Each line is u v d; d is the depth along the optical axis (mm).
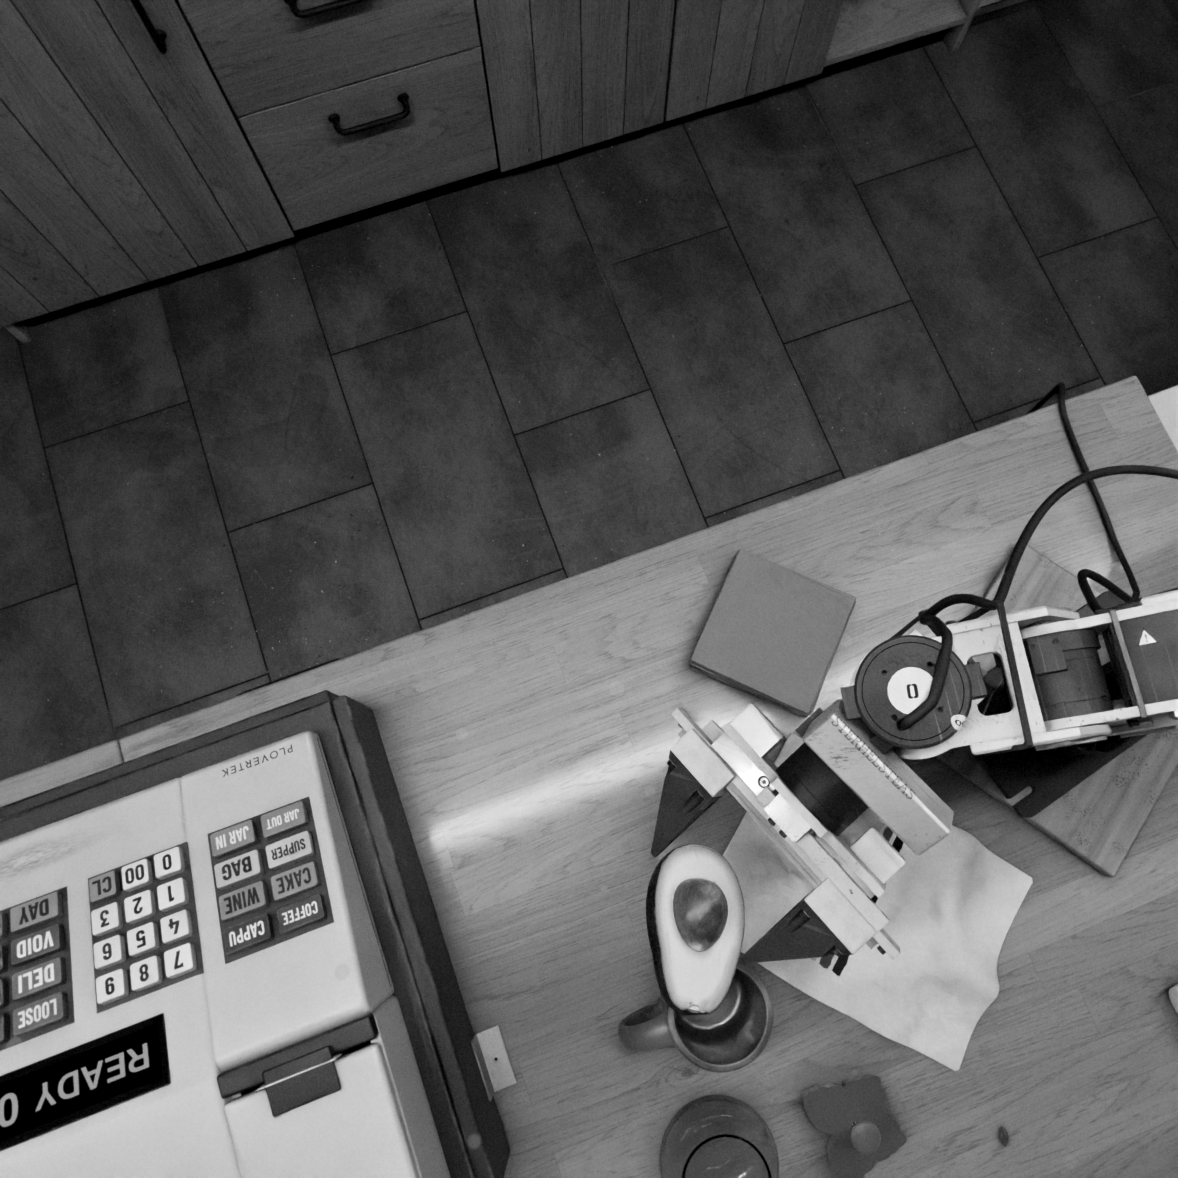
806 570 976
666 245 2108
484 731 931
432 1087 758
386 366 2026
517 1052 861
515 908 891
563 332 2052
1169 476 652
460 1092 757
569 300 2071
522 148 1990
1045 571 966
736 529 986
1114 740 851
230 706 933
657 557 977
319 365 2024
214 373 2015
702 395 2021
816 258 2106
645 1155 843
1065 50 2253
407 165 1915
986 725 564
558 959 881
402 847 842
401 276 2079
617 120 2015
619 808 915
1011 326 2073
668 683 945
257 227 1926
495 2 1628
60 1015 692
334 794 801
